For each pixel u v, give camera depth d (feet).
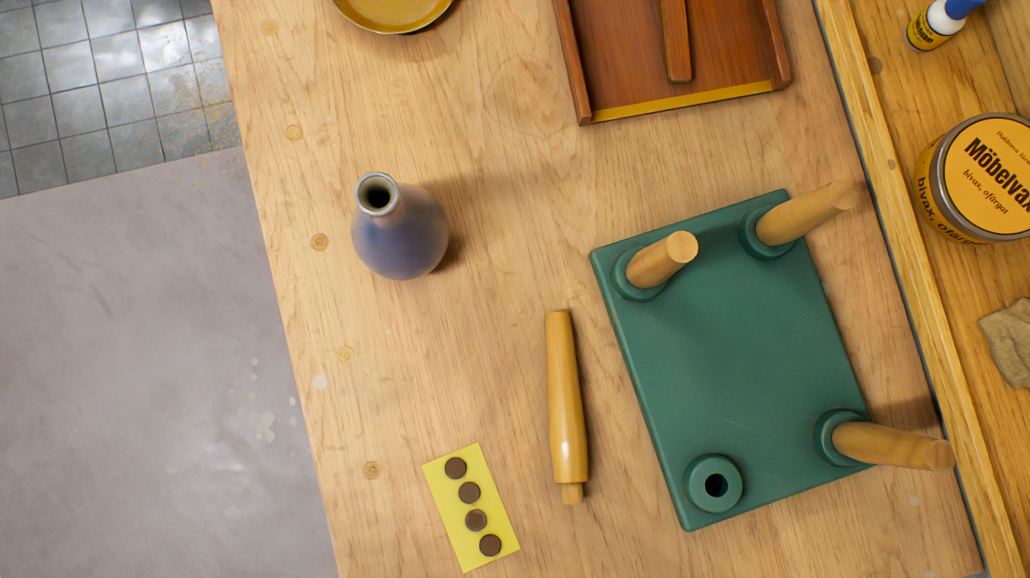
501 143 2.893
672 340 2.757
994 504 1.872
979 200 1.869
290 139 2.853
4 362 5.493
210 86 5.791
